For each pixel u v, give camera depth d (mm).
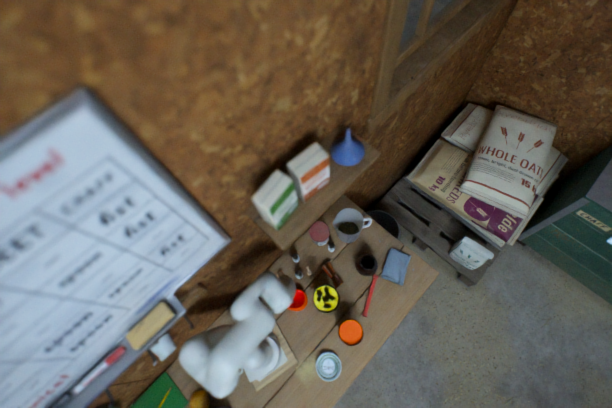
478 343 1903
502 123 1873
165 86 471
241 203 860
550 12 1587
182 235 725
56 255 502
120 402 1115
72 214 476
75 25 345
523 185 1680
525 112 2047
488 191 1720
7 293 480
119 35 383
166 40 429
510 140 1809
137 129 482
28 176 395
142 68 429
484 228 1867
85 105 388
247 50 543
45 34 331
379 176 1857
